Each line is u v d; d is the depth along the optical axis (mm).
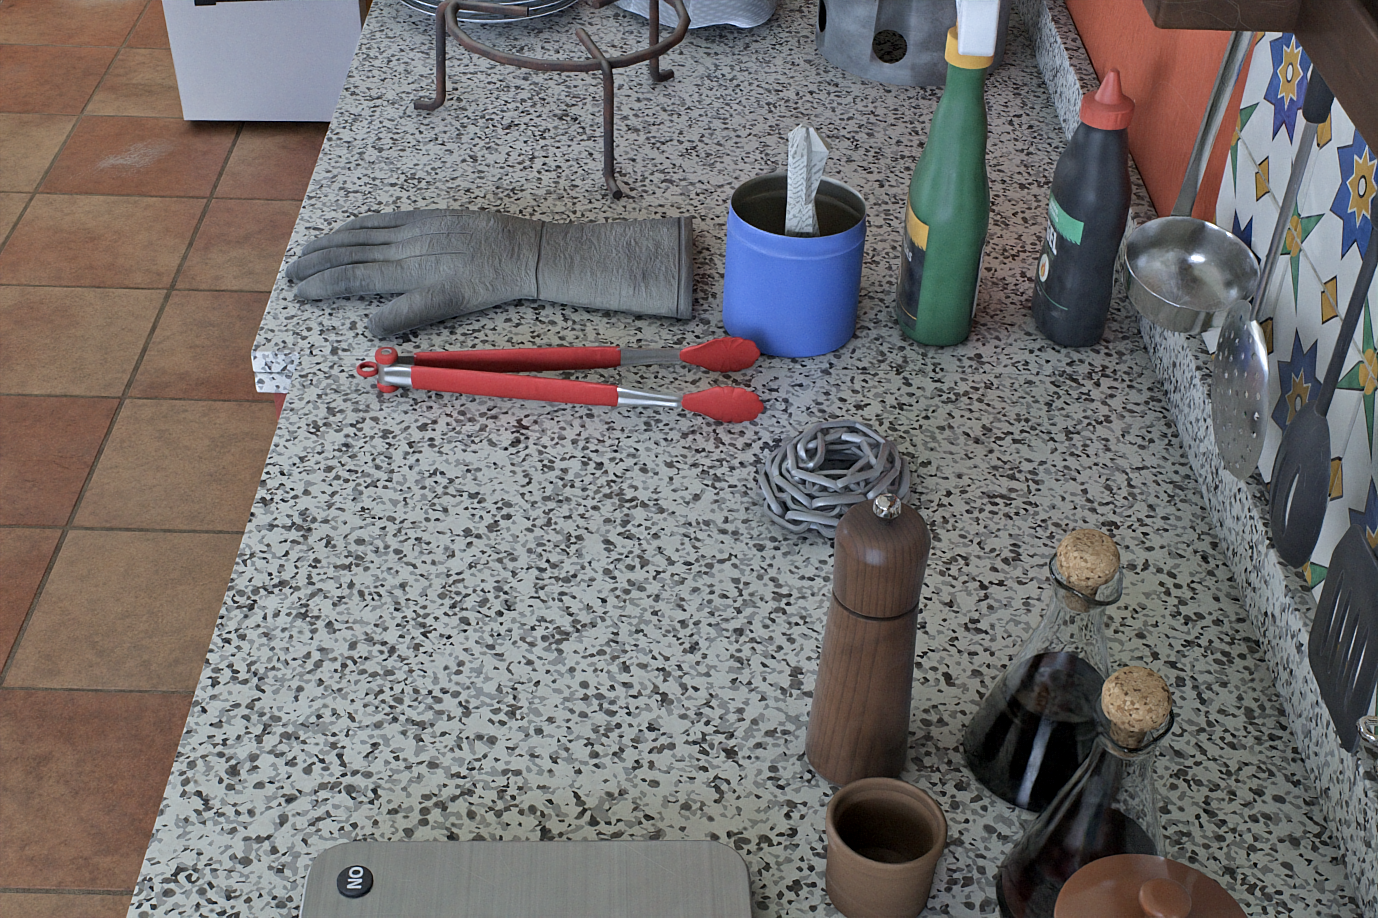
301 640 1047
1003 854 934
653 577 1102
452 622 1063
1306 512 926
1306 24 422
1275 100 1103
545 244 1372
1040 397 1273
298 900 895
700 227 1452
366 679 1022
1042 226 1472
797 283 1264
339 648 1042
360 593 1081
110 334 2961
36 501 2604
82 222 3251
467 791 957
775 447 1214
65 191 3341
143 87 3702
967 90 1231
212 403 2814
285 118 3549
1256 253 1129
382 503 1152
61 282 3085
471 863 892
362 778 962
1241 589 1104
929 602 1092
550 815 945
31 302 3031
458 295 1314
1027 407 1263
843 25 1681
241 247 3199
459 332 1316
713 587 1097
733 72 1691
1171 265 1161
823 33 1717
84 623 2399
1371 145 382
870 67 1682
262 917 886
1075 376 1296
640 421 1233
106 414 2781
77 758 2204
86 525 2564
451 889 879
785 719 1008
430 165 1522
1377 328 940
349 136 1560
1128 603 1097
